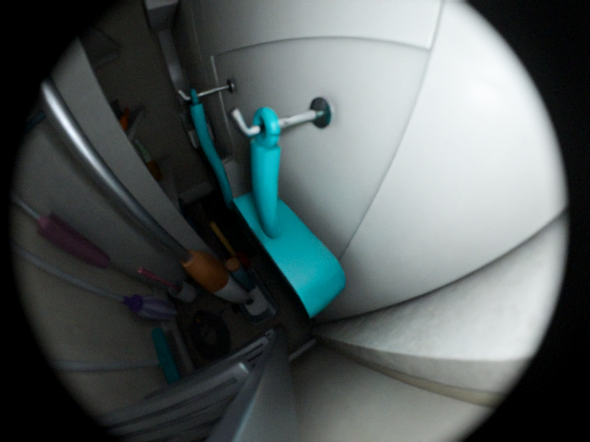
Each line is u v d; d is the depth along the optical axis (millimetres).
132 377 283
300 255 184
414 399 69
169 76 603
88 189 301
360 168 132
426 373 62
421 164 81
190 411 95
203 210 1199
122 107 548
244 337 704
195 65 372
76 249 289
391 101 80
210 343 677
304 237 201
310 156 183
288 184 269
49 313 151
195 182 1170
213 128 568
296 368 401
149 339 477
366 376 149
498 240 53
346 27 64
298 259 180
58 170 208
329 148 151
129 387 247
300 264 177
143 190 434
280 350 247
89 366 156
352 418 92
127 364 260
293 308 790
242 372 123
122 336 359
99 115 227
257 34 120
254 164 124
